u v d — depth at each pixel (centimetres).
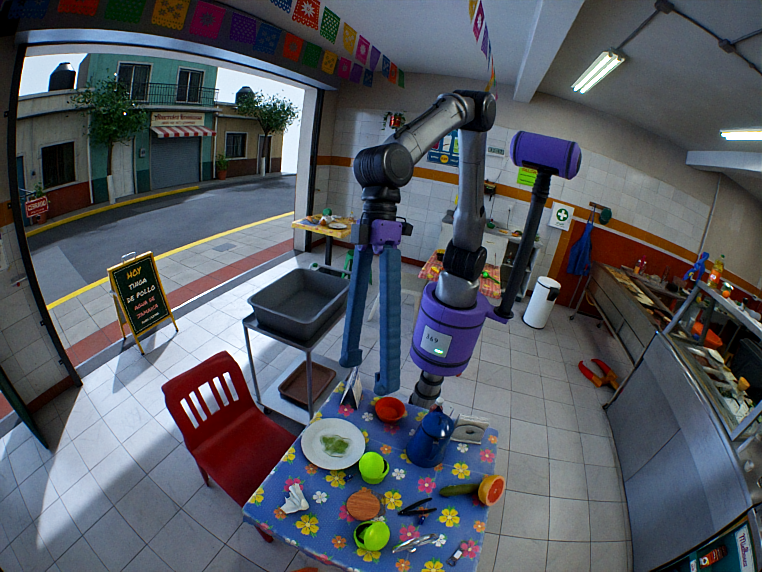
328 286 173.7
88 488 73.6
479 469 82.4
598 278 287.7
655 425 119.5
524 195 357.3
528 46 157.9
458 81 328.7
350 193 449.6
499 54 217.2
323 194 452.2
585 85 207.5
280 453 107.4
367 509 66.1
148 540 68.3
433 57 269.8
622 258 327.8
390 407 106.2
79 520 52.8
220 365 108.9
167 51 138.5
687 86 102.4
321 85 318.3
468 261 101.7
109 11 56.7
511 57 215.7
